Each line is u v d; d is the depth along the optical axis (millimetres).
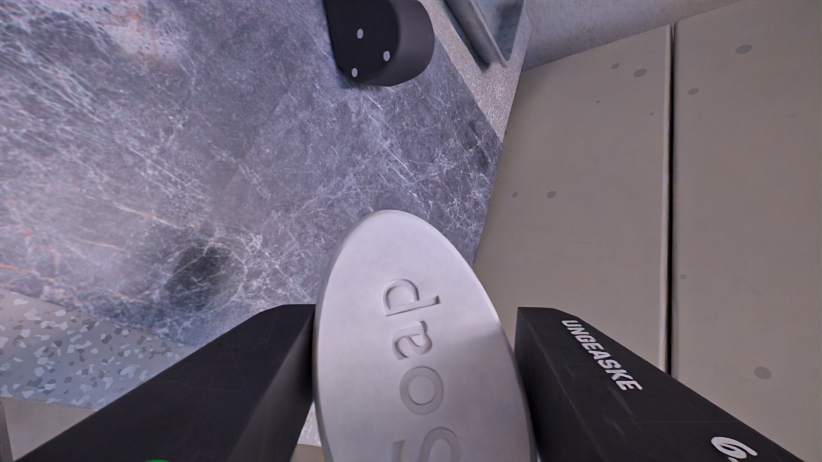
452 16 373
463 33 388
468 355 95
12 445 736
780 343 242
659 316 289
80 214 147
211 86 188
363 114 270
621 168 375
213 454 56
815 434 214
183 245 175
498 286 386
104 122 154
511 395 89
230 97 195
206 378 74
